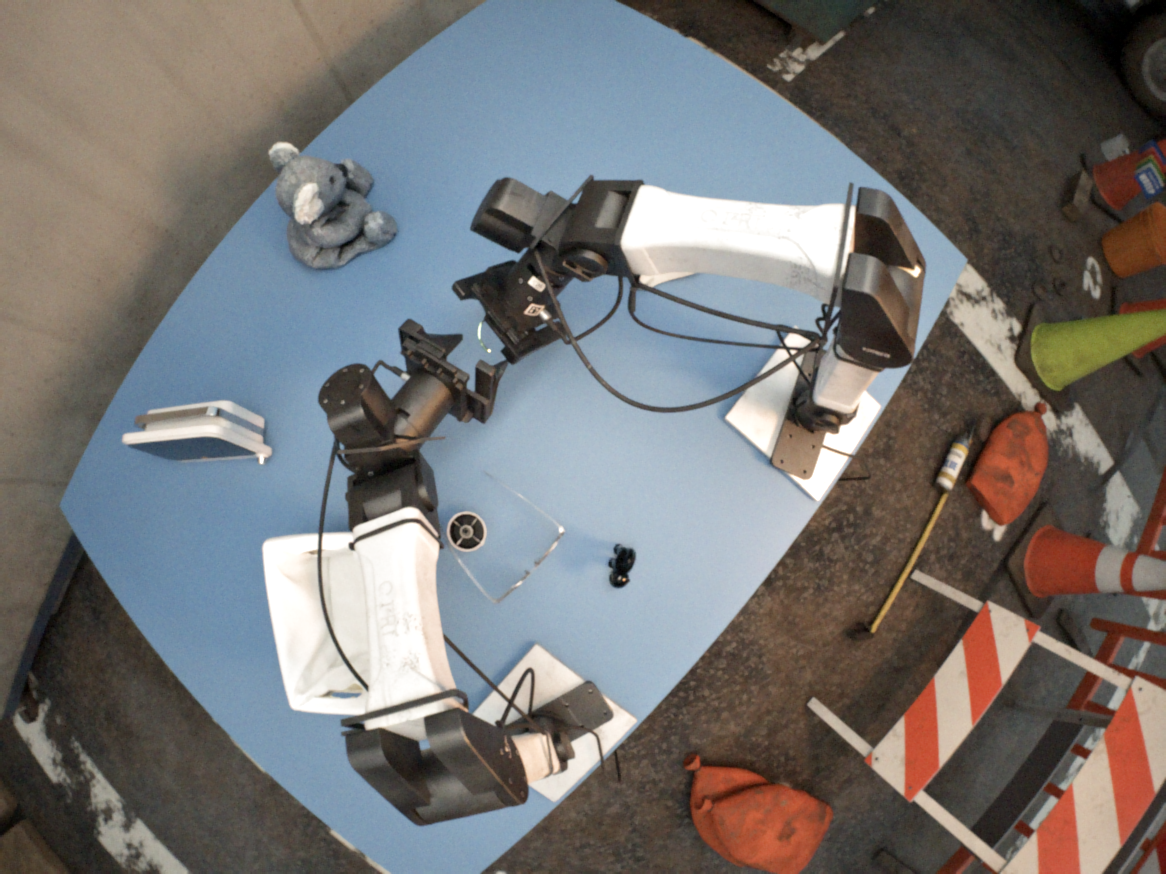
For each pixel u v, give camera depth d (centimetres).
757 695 147.7
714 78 79.2
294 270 75.4
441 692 30.7
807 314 75.7
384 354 74.4
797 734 146.6
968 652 116.1
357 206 70.8
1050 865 60.9
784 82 165.2
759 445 72.6
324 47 99.1
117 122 68.0
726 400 74.4
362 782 69.1
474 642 71.3
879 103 165.7
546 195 44.2
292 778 68.8
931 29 171.9
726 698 147.6
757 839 122.1
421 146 77.3
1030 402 156.4
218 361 74.1
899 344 33.6
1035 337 153.7
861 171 78.1
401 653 33.5
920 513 152.7
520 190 42.5
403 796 30.3
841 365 46.8
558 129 77.7
